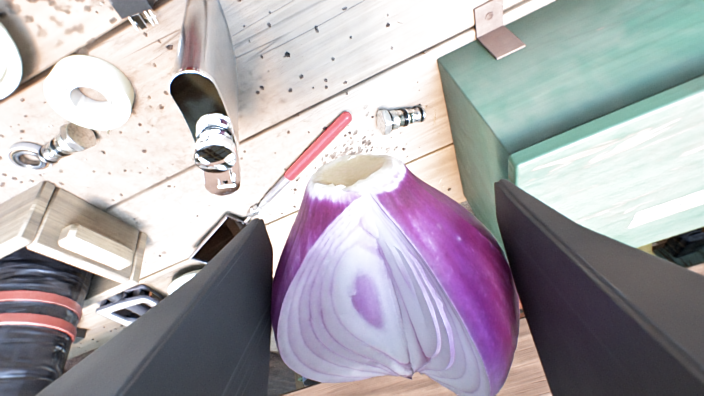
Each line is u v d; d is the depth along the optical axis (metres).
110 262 0.354
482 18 0.298
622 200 0.287
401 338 0.108
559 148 0.219
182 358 0.063
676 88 0.210
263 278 0.097
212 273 0.078
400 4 0.278
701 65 0.220
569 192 0.260
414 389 0.400
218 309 0.076
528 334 0.385
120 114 0.281
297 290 0.086
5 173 0.326
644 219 0.324
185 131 0.329
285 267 0.089
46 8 0.234
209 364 0.070
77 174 0.342
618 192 0.275
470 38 0.314
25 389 0.281
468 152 0.357
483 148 0.295
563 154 0.222
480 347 0.072
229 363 0.077
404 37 0.300
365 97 0.341
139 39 0.259
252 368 0.085
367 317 0.098
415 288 0.082
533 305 0.076
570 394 0.066
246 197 0.417
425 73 0.333
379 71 0.322
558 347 0.068
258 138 0.353
